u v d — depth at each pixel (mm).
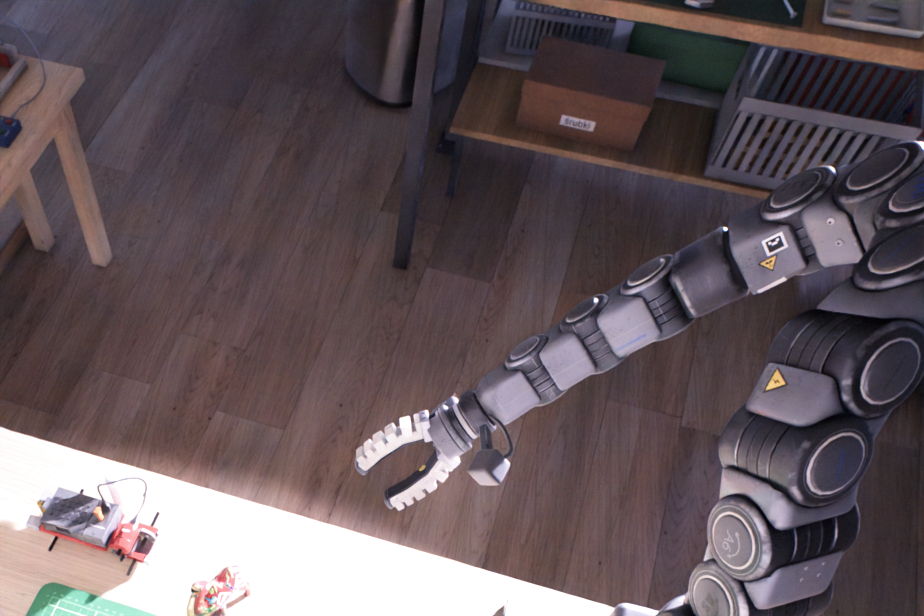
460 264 2222
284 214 2310
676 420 1991
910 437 1965
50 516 944
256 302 2167
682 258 620
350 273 2210
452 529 1863
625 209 2309
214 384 2048
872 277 461
